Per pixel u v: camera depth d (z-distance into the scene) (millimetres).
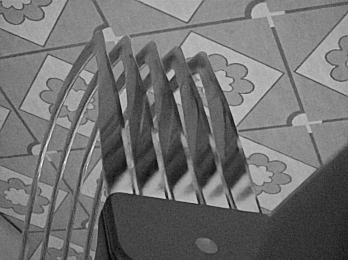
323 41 1576
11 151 1981
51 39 1678
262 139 1815
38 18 1639
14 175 2053
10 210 2176
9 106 1856
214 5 1550
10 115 1879
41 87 1792
